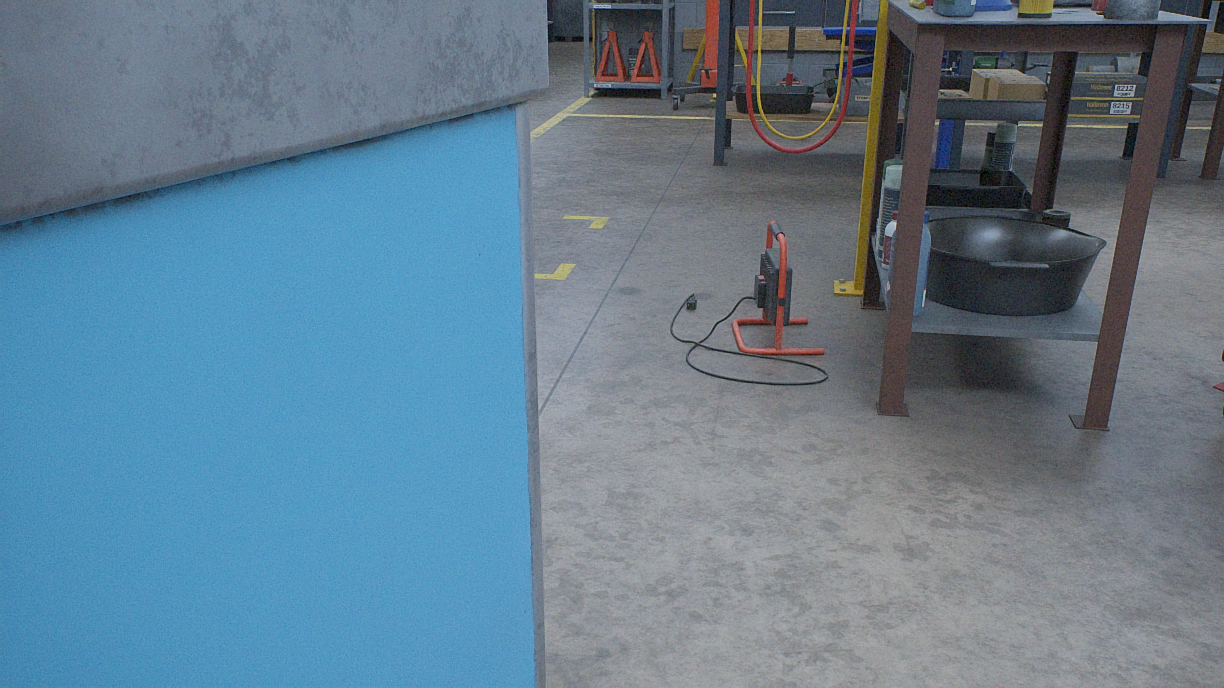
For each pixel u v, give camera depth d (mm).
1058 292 2344
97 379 210
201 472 239
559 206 4301
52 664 212
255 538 259
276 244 249
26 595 204
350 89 255
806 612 1686
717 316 3028
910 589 1748
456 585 349
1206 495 2050
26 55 181
